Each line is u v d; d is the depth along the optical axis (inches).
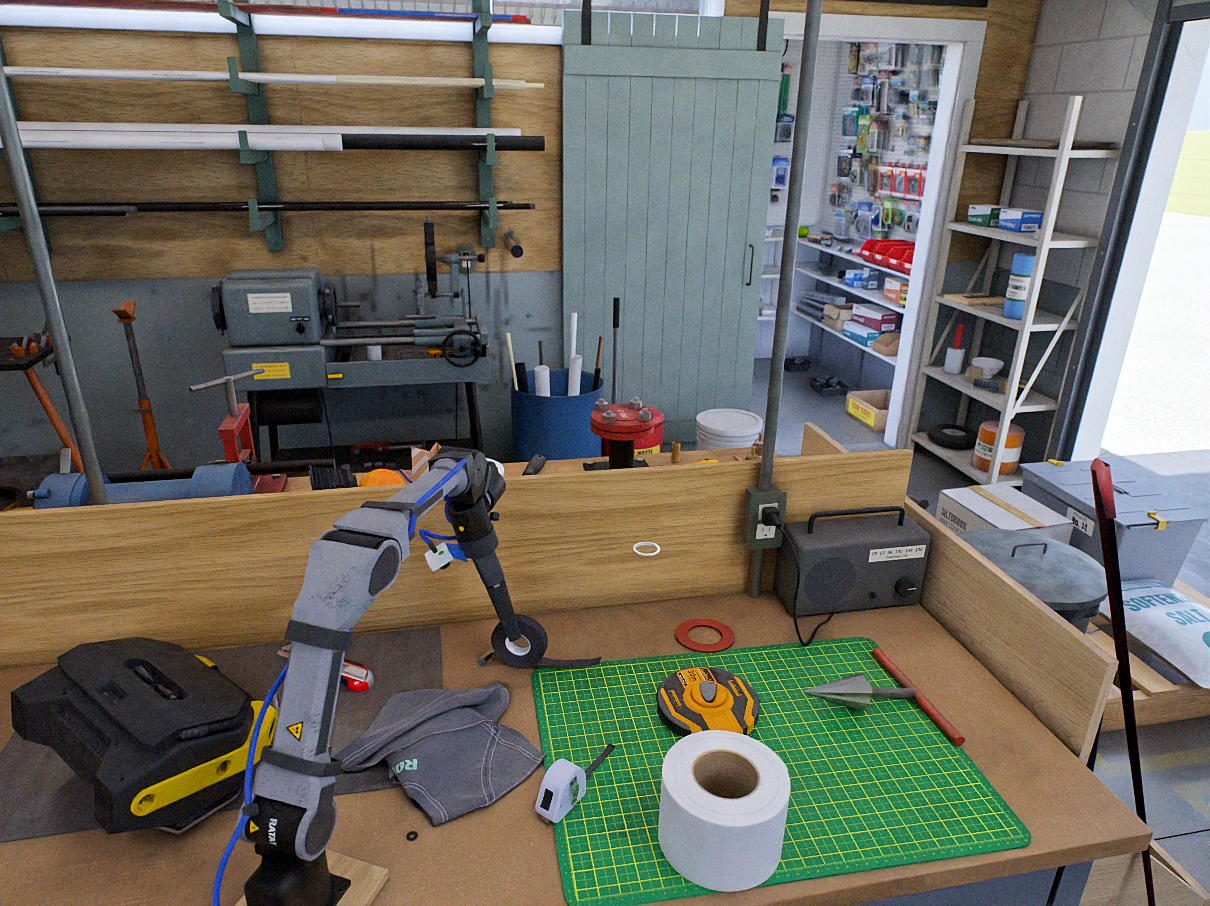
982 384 154.14
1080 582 84.36
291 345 123.39
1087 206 140.74
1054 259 148.93
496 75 134.09
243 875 37.91
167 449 146.26
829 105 220.31
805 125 48.06
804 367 233.39
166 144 116.44
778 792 37.49
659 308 152.73
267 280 121.49
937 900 42.15
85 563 50.29
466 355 133.92
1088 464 128.82
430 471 43.92
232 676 51.14
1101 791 43.52
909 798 42.71
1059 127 145.74
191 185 131.09
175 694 41.51
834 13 141.25
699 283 152.47
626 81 136.39
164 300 136.76
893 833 40.58
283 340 122.38
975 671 52.92
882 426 188.08
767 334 244.23
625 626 57.01
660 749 45.75
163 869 38.15
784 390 217.12
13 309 132.62
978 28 146.68
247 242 135.99
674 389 159.70
